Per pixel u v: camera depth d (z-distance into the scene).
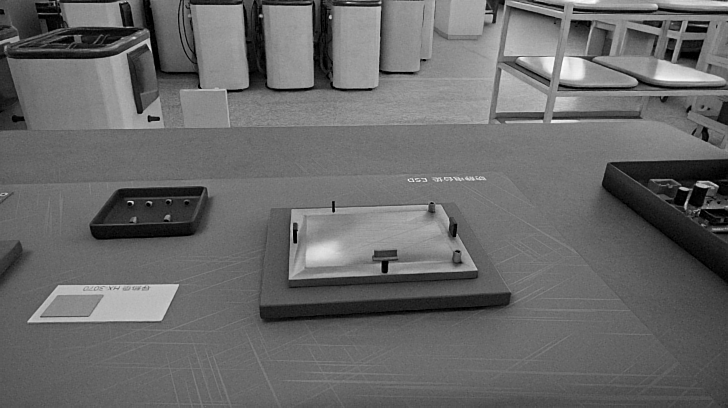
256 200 0.488
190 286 0.360
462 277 0.351
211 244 0.413
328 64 4.503
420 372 0.290
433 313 0.339
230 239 0.421
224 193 0.501
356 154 0.612
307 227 0.399
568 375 0.291
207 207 0.472
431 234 0.393
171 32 4.388
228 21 3.780
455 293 0.336
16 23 3.690
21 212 0.456
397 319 0.332
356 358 0.299
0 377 0.280
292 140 0.653
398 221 0.411
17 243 0.384
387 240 0.384
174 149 0.614
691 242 0.414
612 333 0.325
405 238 0.387
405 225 0.406
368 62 4.053
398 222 0.410
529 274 0.383
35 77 1.796
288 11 3.818
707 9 1.971
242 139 0.652
